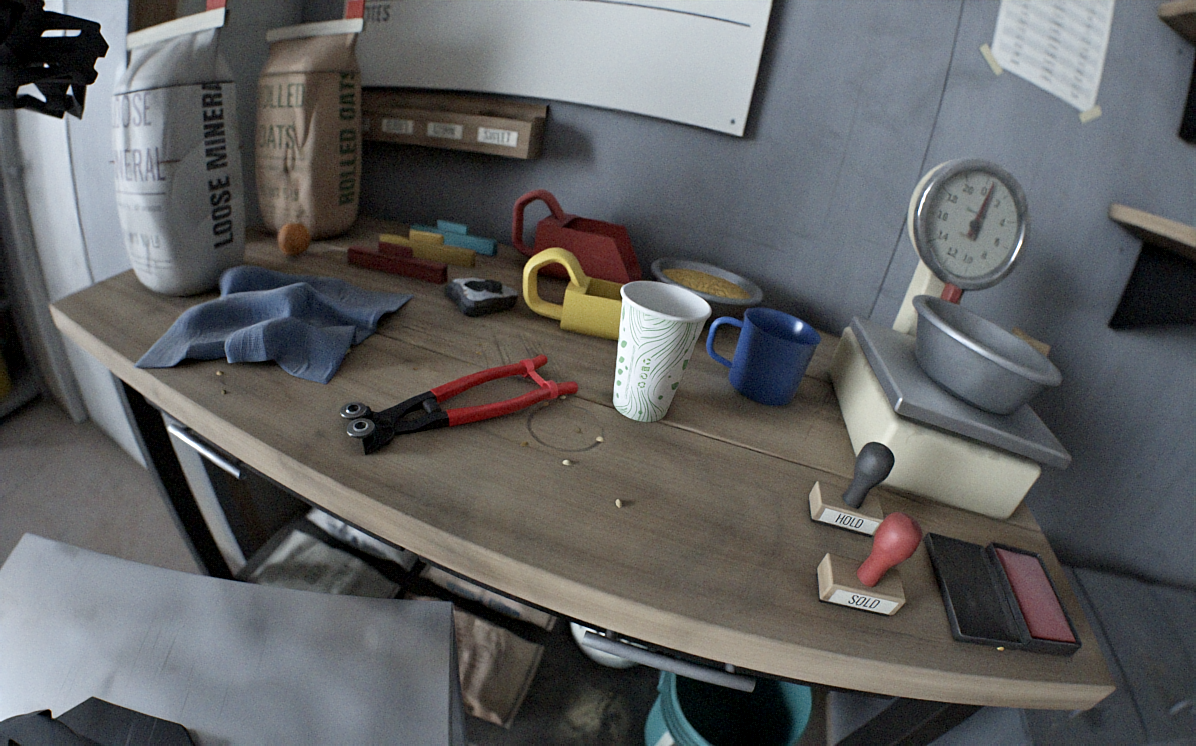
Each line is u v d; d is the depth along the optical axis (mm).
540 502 327
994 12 437
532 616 900
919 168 592
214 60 365
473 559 291
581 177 757
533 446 378
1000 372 319
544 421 409
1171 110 360
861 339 469
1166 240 382
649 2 582
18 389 1169
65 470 1064
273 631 288
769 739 661
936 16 476
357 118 658
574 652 883
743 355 493
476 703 705
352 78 612
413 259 627
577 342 546
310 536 907
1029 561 308
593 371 496
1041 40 424
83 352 1048
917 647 251
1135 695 393
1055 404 660
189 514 660
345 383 401
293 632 293
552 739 717
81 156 558
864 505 342
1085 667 220
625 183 742
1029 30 425
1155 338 527
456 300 574
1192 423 540
